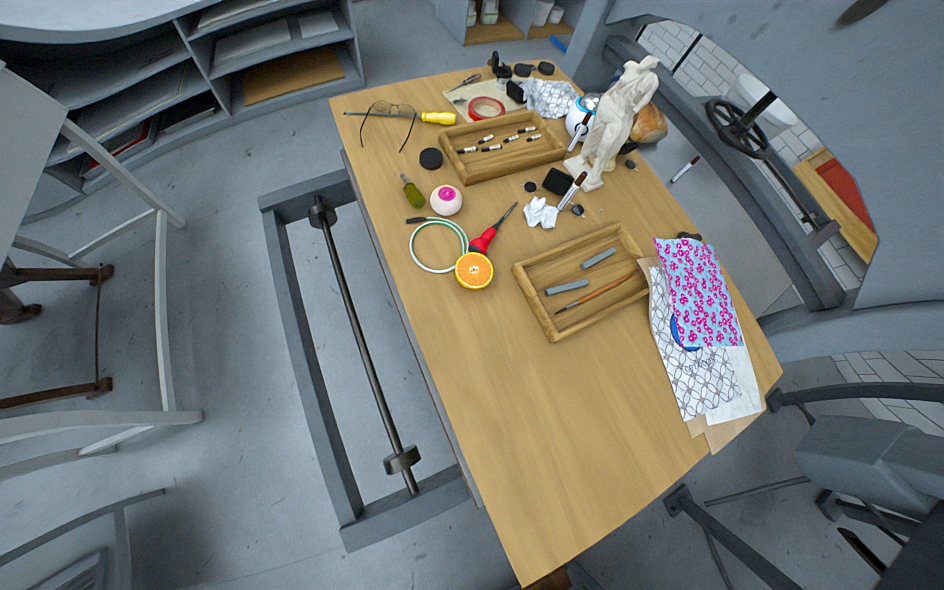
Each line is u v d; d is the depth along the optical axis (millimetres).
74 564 656
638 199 671
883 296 379
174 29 1466
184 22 1206
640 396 495
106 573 692
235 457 1148
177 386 1230
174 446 1127
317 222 818
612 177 691
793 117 722
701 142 676
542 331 529
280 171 1743
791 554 1080
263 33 1677
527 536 403
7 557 568
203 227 1561
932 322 338
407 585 1021
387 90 755
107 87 1206
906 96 315
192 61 1684
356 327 704
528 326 531
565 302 547
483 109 744
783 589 579
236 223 1584
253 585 950
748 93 714
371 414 1272
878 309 381
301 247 1554
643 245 620
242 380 1275
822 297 492
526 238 602
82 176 1554
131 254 1462
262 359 1320
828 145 384
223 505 1065
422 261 565
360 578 1017
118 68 1284
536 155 648
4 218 546
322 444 597
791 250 538
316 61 2073
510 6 2514
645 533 1134
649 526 1147
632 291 567
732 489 1209
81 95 1174
